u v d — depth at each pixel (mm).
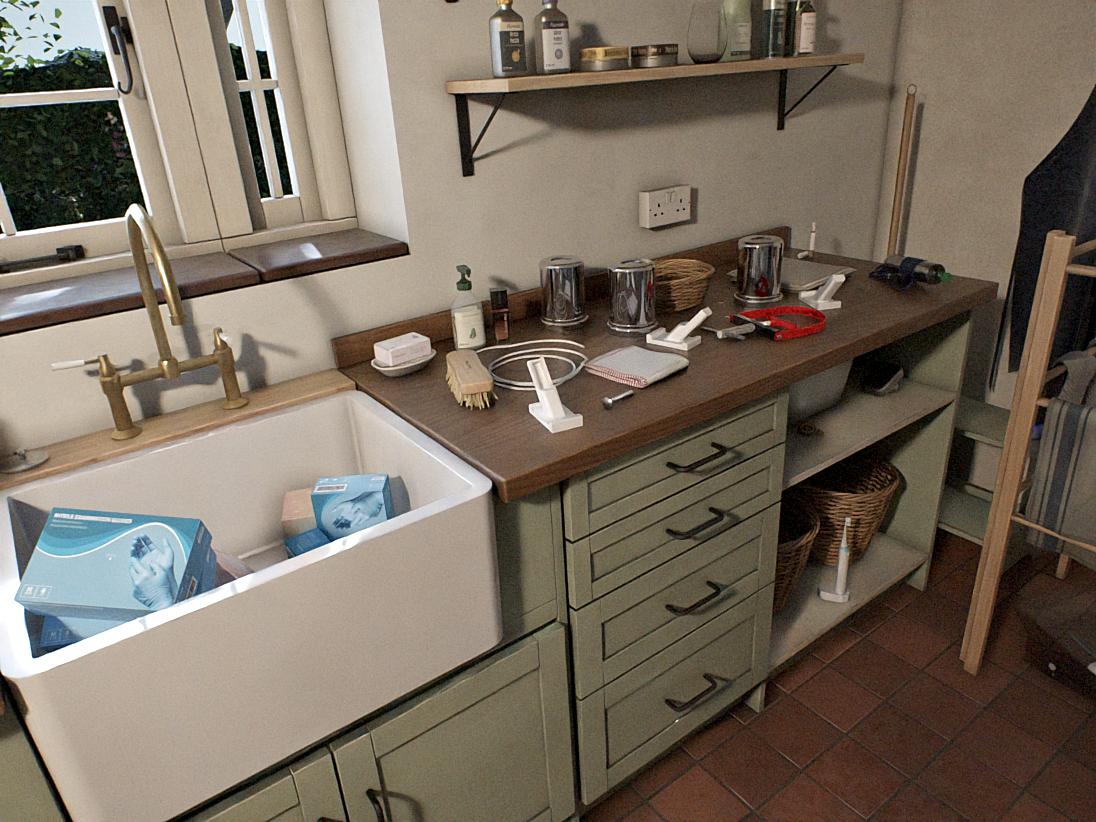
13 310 1246
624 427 1220
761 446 1484
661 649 1488
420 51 1471
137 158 1506
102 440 1293
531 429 1234
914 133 2370
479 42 1536
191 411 1387
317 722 1027
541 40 1477
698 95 1921
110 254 1517
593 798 1502
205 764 945
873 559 2160
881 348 2106
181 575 910
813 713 1840
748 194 2139
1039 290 1568
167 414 1381
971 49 2174
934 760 1698
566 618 1325
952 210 2343
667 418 1256
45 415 1279
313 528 1337
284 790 1052
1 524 1076
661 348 1544
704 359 1474
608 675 1412
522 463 1130
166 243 1579
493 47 1438
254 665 942
